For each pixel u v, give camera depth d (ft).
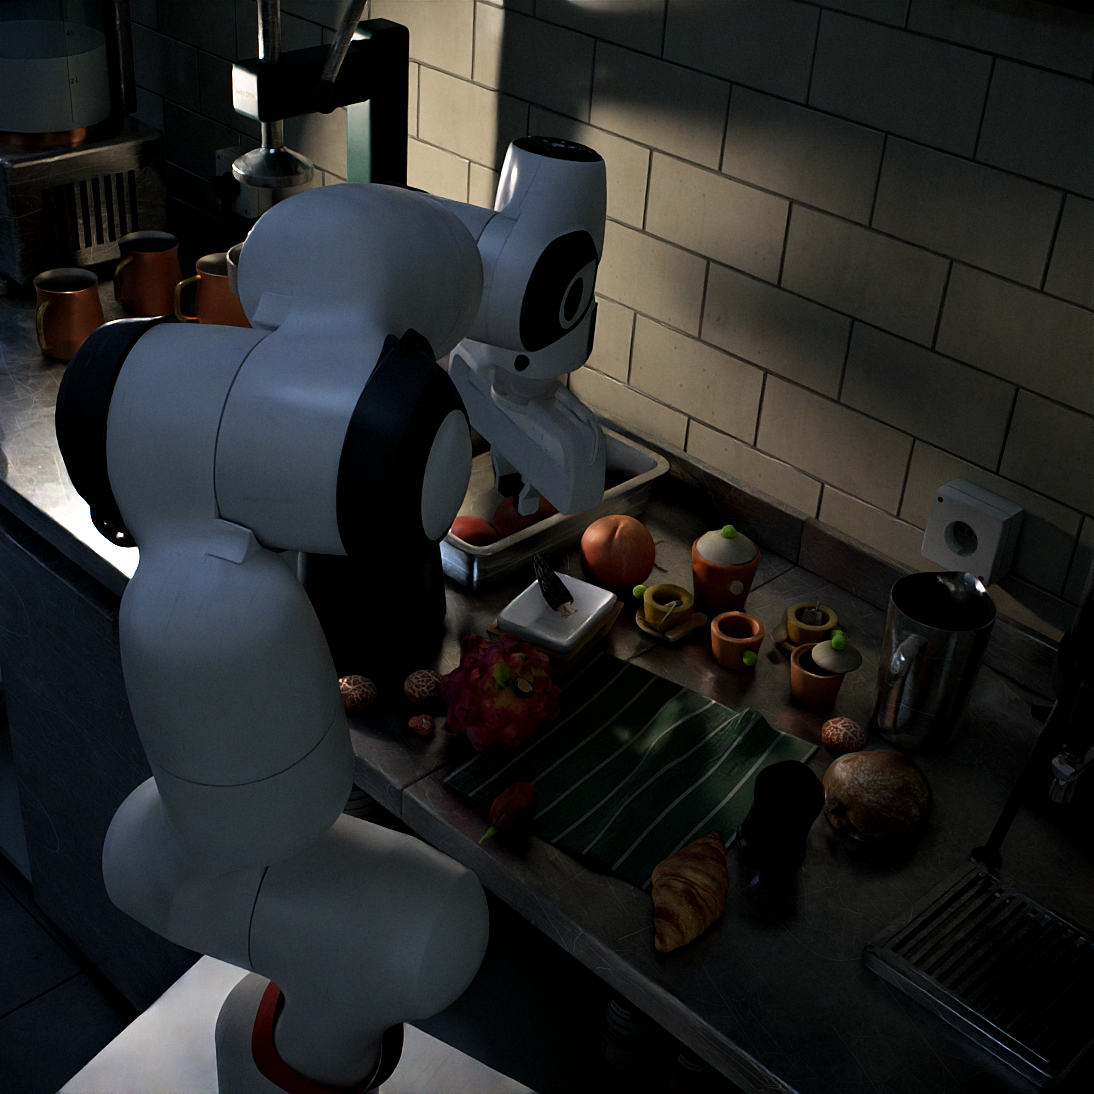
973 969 4.359
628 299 6.330
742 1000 4.232
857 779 4.750
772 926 4.465
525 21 6.212
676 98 5.808
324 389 2.573
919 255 5.300
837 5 5.198
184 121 8.148
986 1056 4.125
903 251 5.340
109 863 3.288
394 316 2.795
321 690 2.757
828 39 5.265
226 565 2.615
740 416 6.118
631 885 4.566
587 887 4.549
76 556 5.958
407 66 6.231
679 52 5.726
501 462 4.564
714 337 6.074
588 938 4.404
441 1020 5.867
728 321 5.996
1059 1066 4.037
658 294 6.205
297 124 7.479
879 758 4.788
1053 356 5.075
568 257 3.784
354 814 5.716
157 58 8.127
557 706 4.910
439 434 2.586
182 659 2.563
